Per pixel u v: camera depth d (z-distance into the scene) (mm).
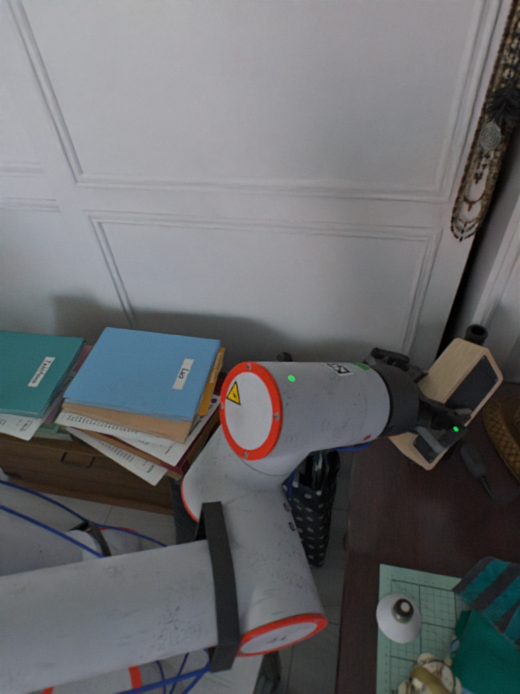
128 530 677
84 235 1191
